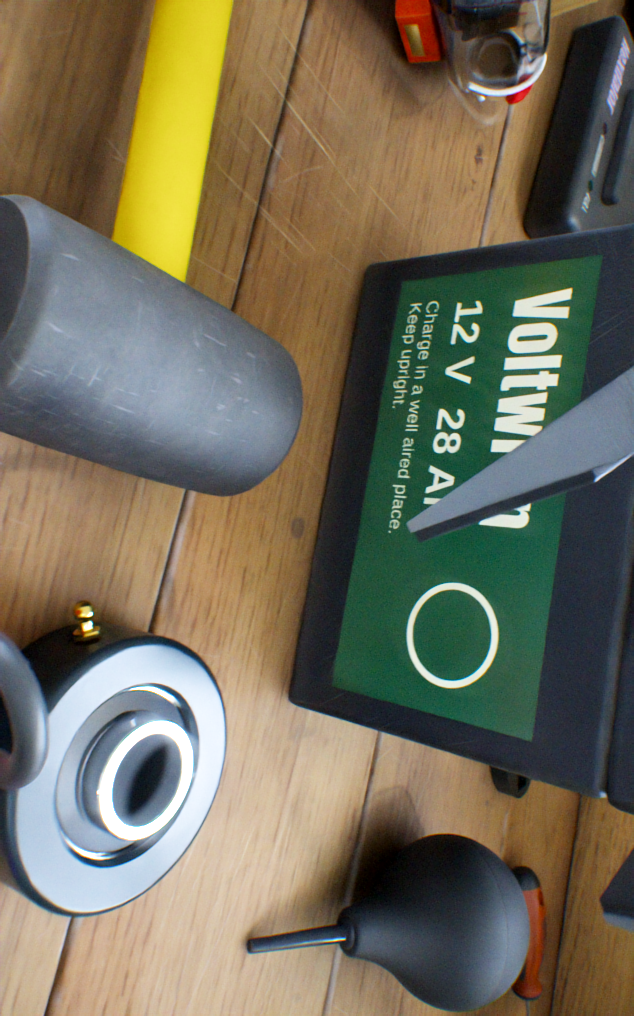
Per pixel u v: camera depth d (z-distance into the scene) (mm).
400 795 416
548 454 103
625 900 124
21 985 259
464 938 355
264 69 315
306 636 344
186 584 300
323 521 351
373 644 322
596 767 262
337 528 345
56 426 207
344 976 388
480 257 329
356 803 388
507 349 312
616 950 554
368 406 349
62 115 252
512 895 372
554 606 281
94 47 259
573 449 100
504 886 372
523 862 530
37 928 262
